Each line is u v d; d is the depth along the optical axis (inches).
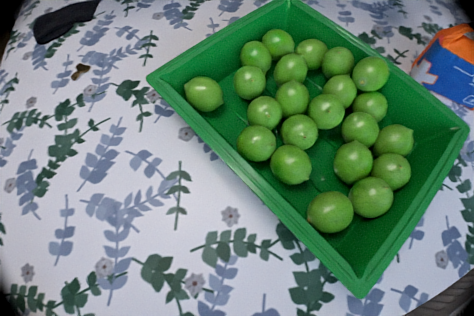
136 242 11.54
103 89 15.13
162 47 16.60
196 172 13.01
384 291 10.78
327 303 10.61
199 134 11.21
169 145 13.62
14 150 13.34
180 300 10.59
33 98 14.88
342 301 10.64
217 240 11.67
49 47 16.81
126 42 16.82
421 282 10.89
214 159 13.33
